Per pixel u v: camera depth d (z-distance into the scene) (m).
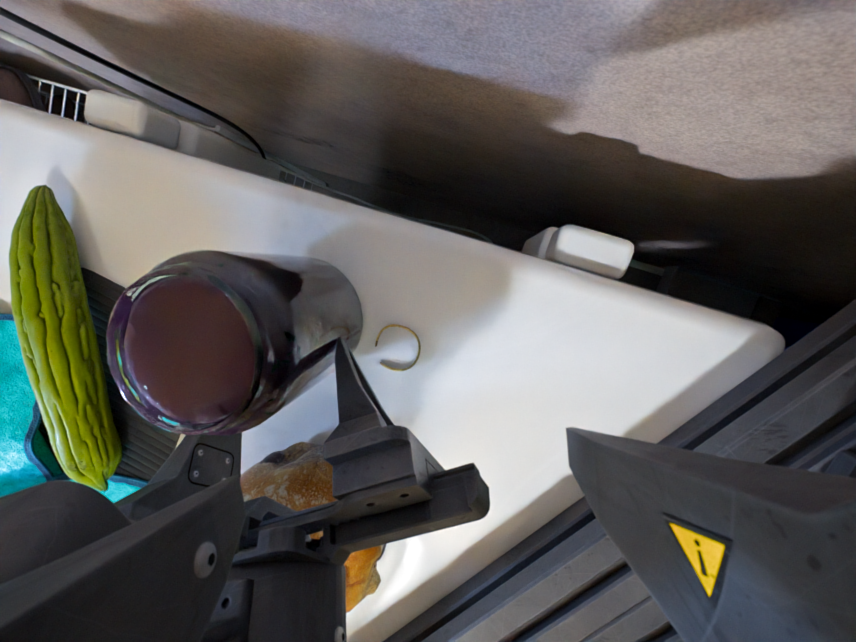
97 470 0.273
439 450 0.265
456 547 0.272
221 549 0.088
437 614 0.266
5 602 0.053
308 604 0.135
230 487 0.096
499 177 0.554
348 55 0.307
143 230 0.274
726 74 0.198
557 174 0.456
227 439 0.214
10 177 0.282
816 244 0.427
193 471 0.191
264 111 0.583
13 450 0.278
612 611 0.221
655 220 0.533
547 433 0.254
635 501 0.078
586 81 0.243
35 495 0.084
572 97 0.268
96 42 0.484
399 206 1.087
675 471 0.067
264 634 0.125
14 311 0.249
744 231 0.459
